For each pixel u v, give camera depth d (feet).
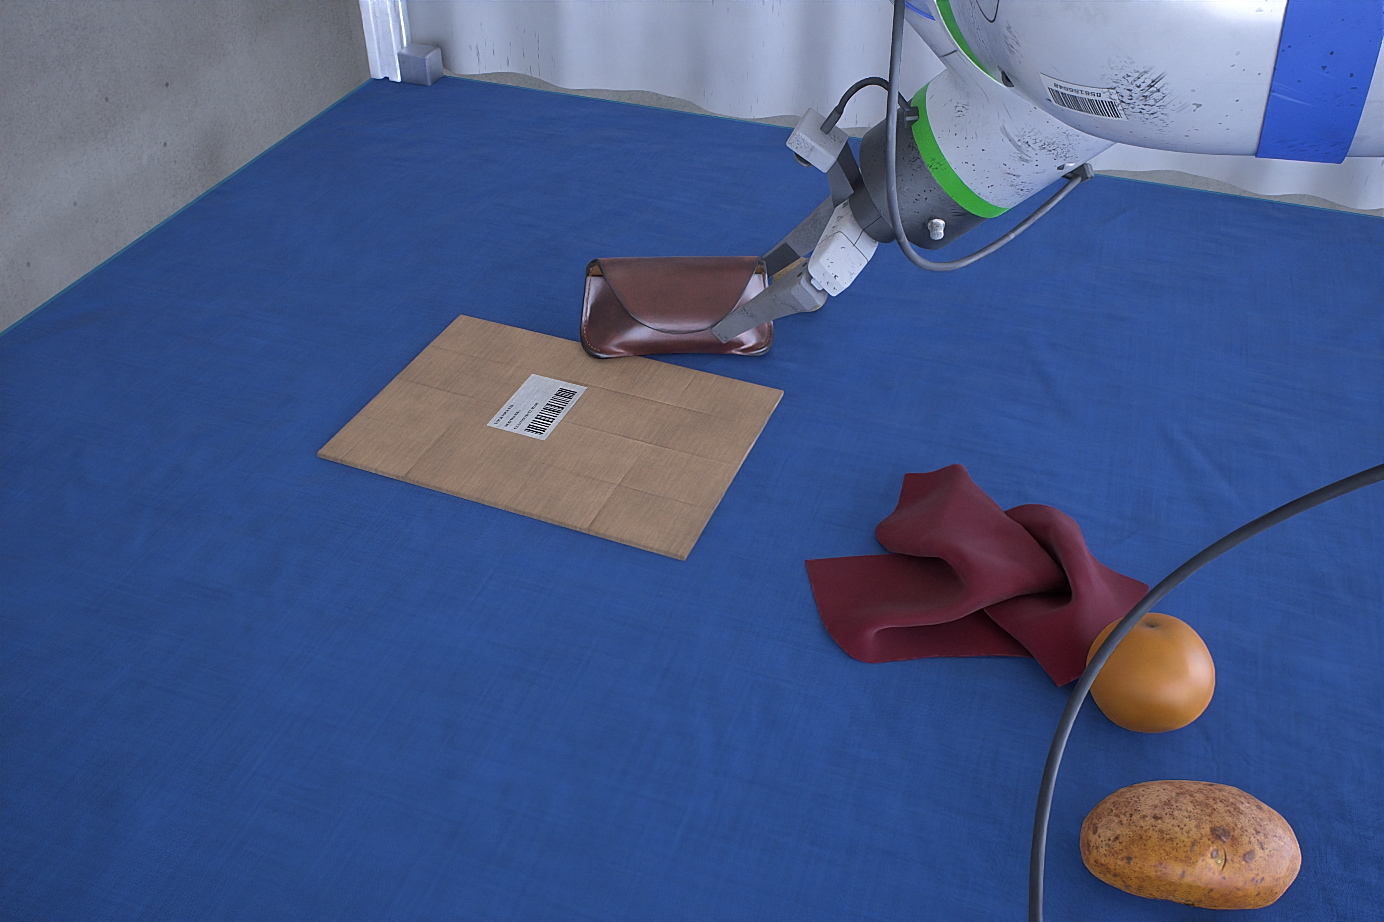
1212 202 4.130
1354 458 3.057
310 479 2.945
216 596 2.637
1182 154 4.275
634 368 3.302
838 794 2.261
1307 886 2.124
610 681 2.465
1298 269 3.786
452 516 2.847
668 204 4.072
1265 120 1.121
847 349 3.410
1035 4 1.105
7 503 2.864
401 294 3.609
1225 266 3.795
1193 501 2.921
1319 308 3.609
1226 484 2.971
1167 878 1.993
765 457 3.032
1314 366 3.372
